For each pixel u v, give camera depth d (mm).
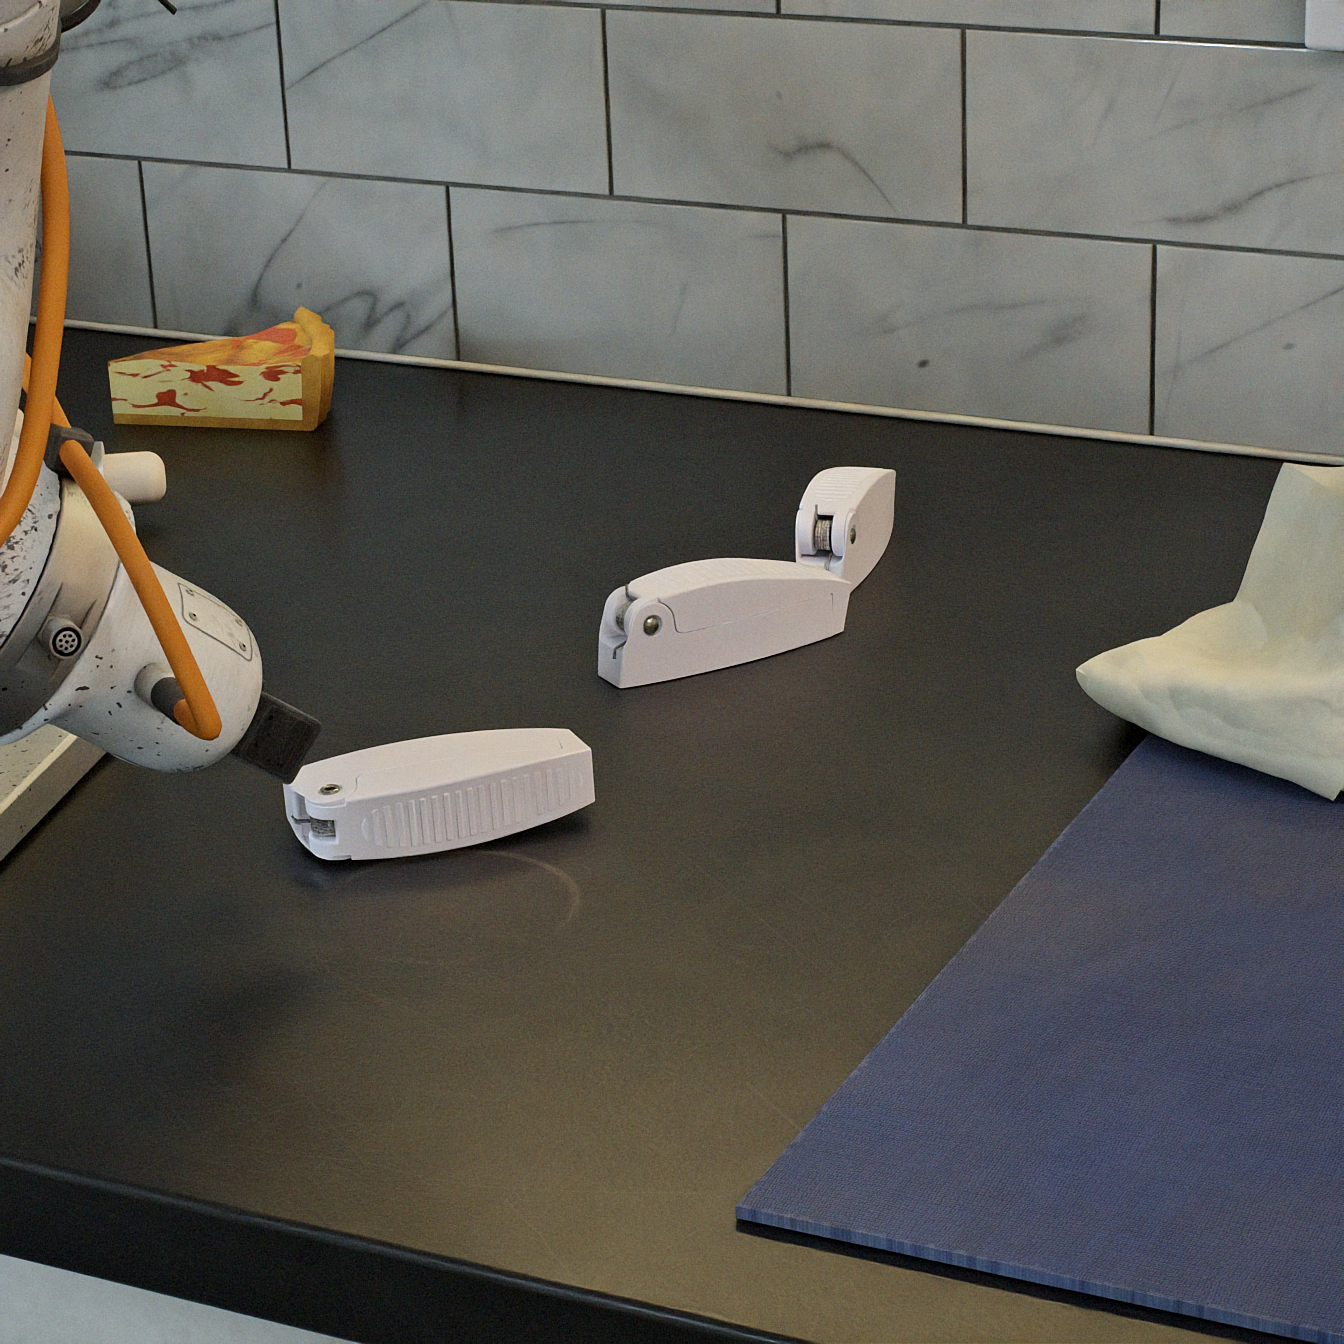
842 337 1371
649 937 944
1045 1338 752
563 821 1018
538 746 1011
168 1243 829
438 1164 833
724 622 1122
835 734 1072
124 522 875
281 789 1049
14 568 889
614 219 1399
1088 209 1305
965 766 1045
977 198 1324
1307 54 1246
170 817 1032
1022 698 1093
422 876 987
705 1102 857
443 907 967
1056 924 933
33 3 753
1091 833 987
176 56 1466
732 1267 784
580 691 1113
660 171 1382
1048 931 929
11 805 1007
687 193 1380
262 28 1441
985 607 1170
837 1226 792
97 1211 836
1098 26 1278
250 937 954
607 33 1370
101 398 1437
